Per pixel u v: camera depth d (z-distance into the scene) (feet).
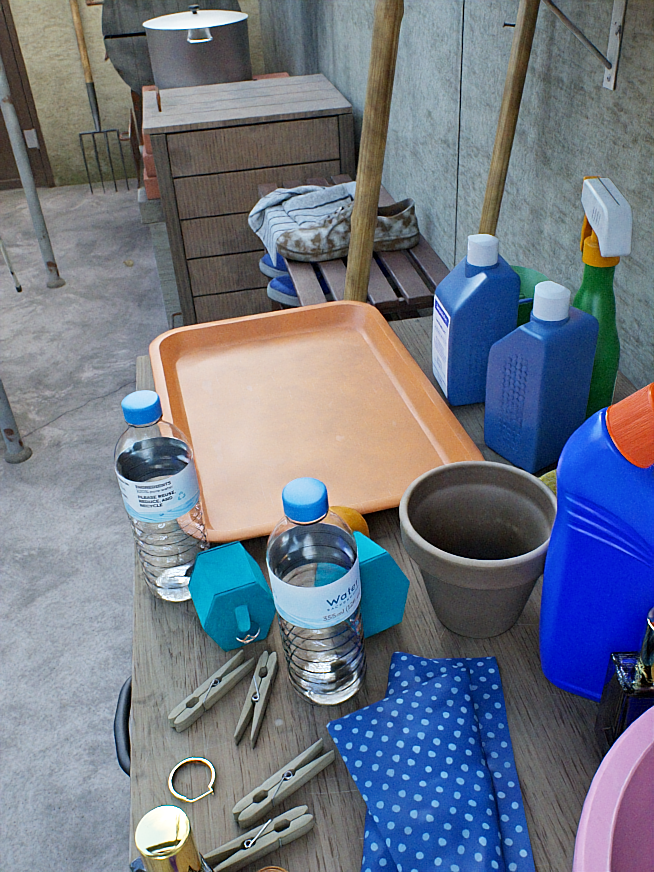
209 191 6.419
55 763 4.512
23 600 5.561
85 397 7.720
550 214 3.287
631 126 2.594
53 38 12.002
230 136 6.213
